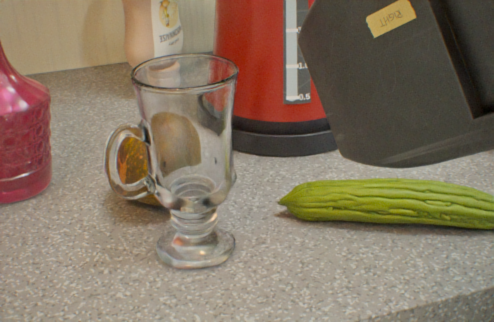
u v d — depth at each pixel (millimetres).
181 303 506
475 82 245
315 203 582
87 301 510
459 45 246
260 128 711
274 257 553
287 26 668
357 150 300
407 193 567
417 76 257
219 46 716
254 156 711
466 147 250
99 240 581
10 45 925
